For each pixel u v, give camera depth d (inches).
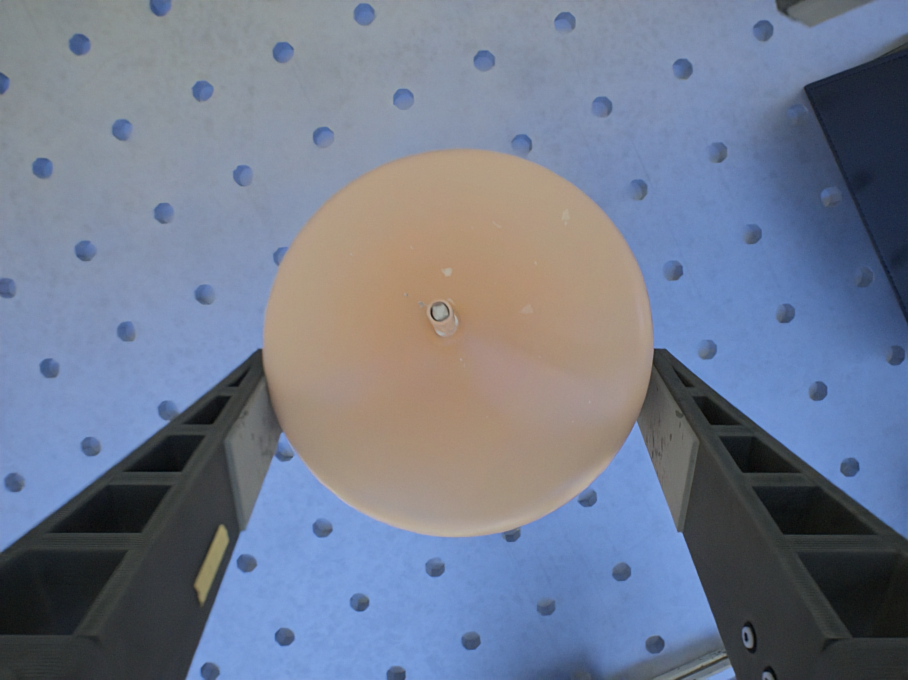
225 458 4.13
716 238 16.39
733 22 15.95
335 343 4.60
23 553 3.16
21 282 16.15
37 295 16.18
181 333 16.33
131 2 15.64
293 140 15.99
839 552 3.15
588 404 4.47
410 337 4.37
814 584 2.94
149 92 15.83
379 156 16.06
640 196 16.73
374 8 15.76
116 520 3.73
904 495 17.04
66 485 16.60
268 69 15.83
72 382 16.38
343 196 4.92
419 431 4.44
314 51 15.82
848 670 2.57
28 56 15.70
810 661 2.79
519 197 4.71
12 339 16.26
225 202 16.08
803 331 16.63
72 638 2.68
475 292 4.38
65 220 16.04
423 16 15.80
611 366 4.51
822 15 3.90
